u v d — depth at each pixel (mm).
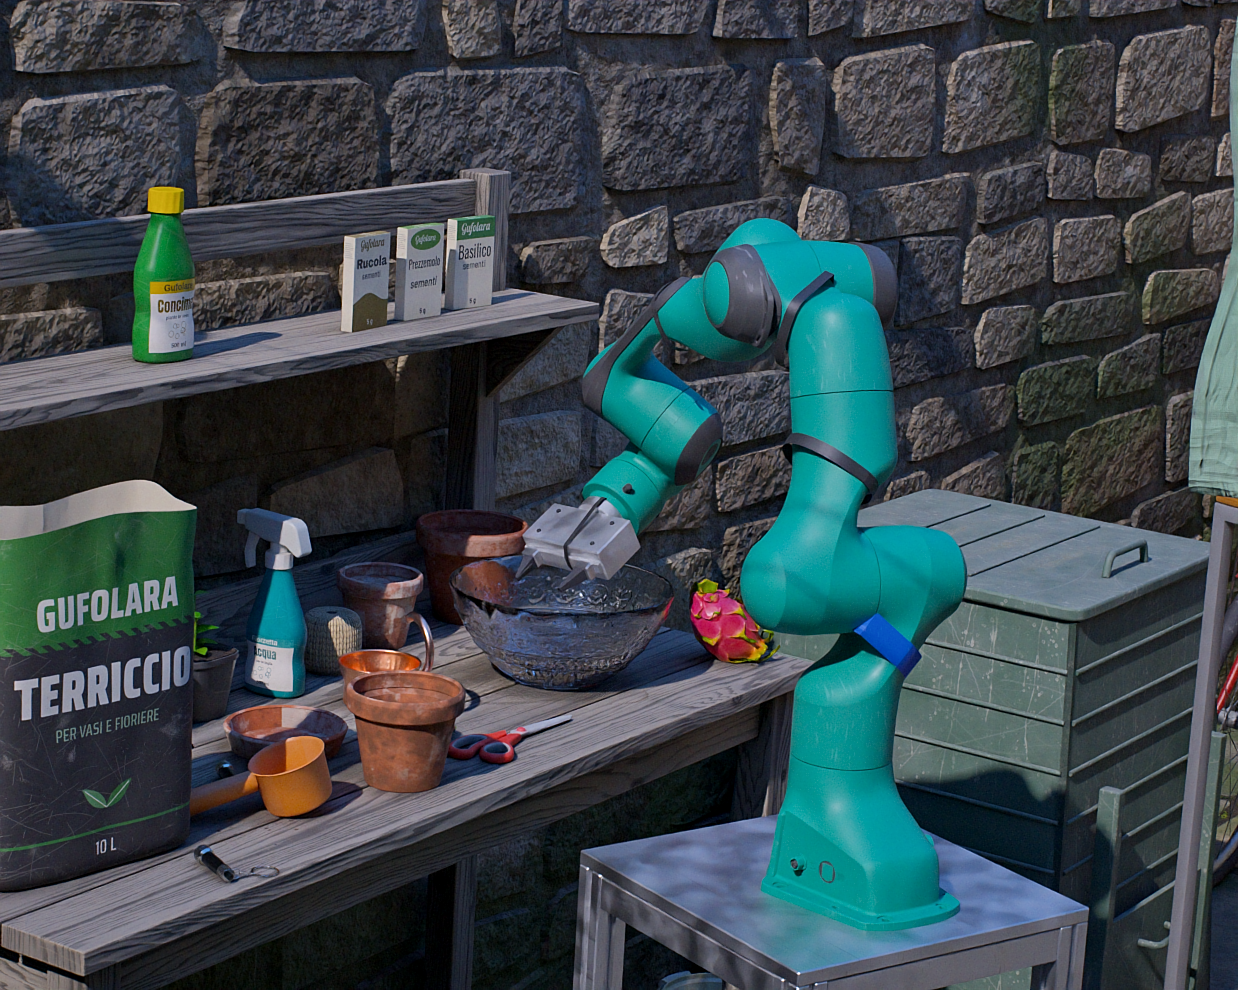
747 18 4445
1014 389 5452
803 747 3131
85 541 2809
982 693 4406
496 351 3921
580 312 3847
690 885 3152
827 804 3114
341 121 3701
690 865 3212
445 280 3760
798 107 4615
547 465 4212
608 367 3518
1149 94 5687
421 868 3190
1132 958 4560
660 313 3407
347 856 3012
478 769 3280
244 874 2910
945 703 4443
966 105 5088
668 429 3513
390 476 3908
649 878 3165
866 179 4857
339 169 3715
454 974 4117
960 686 4426
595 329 4273
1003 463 5467
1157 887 4673
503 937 4325
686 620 4601
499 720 3460
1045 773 4359
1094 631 4363
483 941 4282
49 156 3294
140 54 3391
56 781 2836
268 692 3493
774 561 3047
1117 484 5895
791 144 4621
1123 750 4501
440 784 3223
